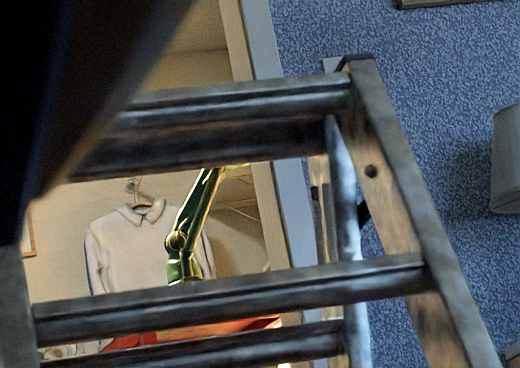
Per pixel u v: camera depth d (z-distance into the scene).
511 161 2.289
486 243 2.427
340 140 1.414
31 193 0.414
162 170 1.404
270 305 1.136
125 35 0.313
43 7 0.283
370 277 1.159
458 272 1.147
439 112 2.499
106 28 0.307
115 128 1.258
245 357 1.433
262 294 1.134
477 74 2.543
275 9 2.504
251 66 2.456
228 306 1.125
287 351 1.445
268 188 2.427
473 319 1.115
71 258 5.087
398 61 2.517
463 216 2.437
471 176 2.467
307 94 1.304
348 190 1.419
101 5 0.295
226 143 1.417
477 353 1.092
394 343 2.328
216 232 5.236
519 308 2.396
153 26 0.314
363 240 2.383
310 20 2.512
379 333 2.330
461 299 1.128
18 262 1.099
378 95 1.281
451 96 2.515
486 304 2.386
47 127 0.361
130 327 1.106
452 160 2.469
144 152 1.394
